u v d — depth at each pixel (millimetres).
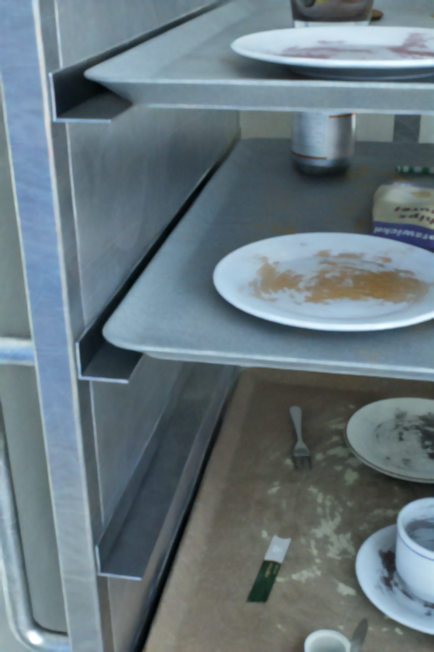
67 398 492
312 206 756
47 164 429
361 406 1017
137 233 591
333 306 543
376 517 827
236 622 705
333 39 573
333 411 1007
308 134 828
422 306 530
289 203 765
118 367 498
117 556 569
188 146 728
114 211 535
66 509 530
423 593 705
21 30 402
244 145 930
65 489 523
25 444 796
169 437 700
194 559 771
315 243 636
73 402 492
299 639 687
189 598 731
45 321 471
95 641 578
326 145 827
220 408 986
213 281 600
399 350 500
